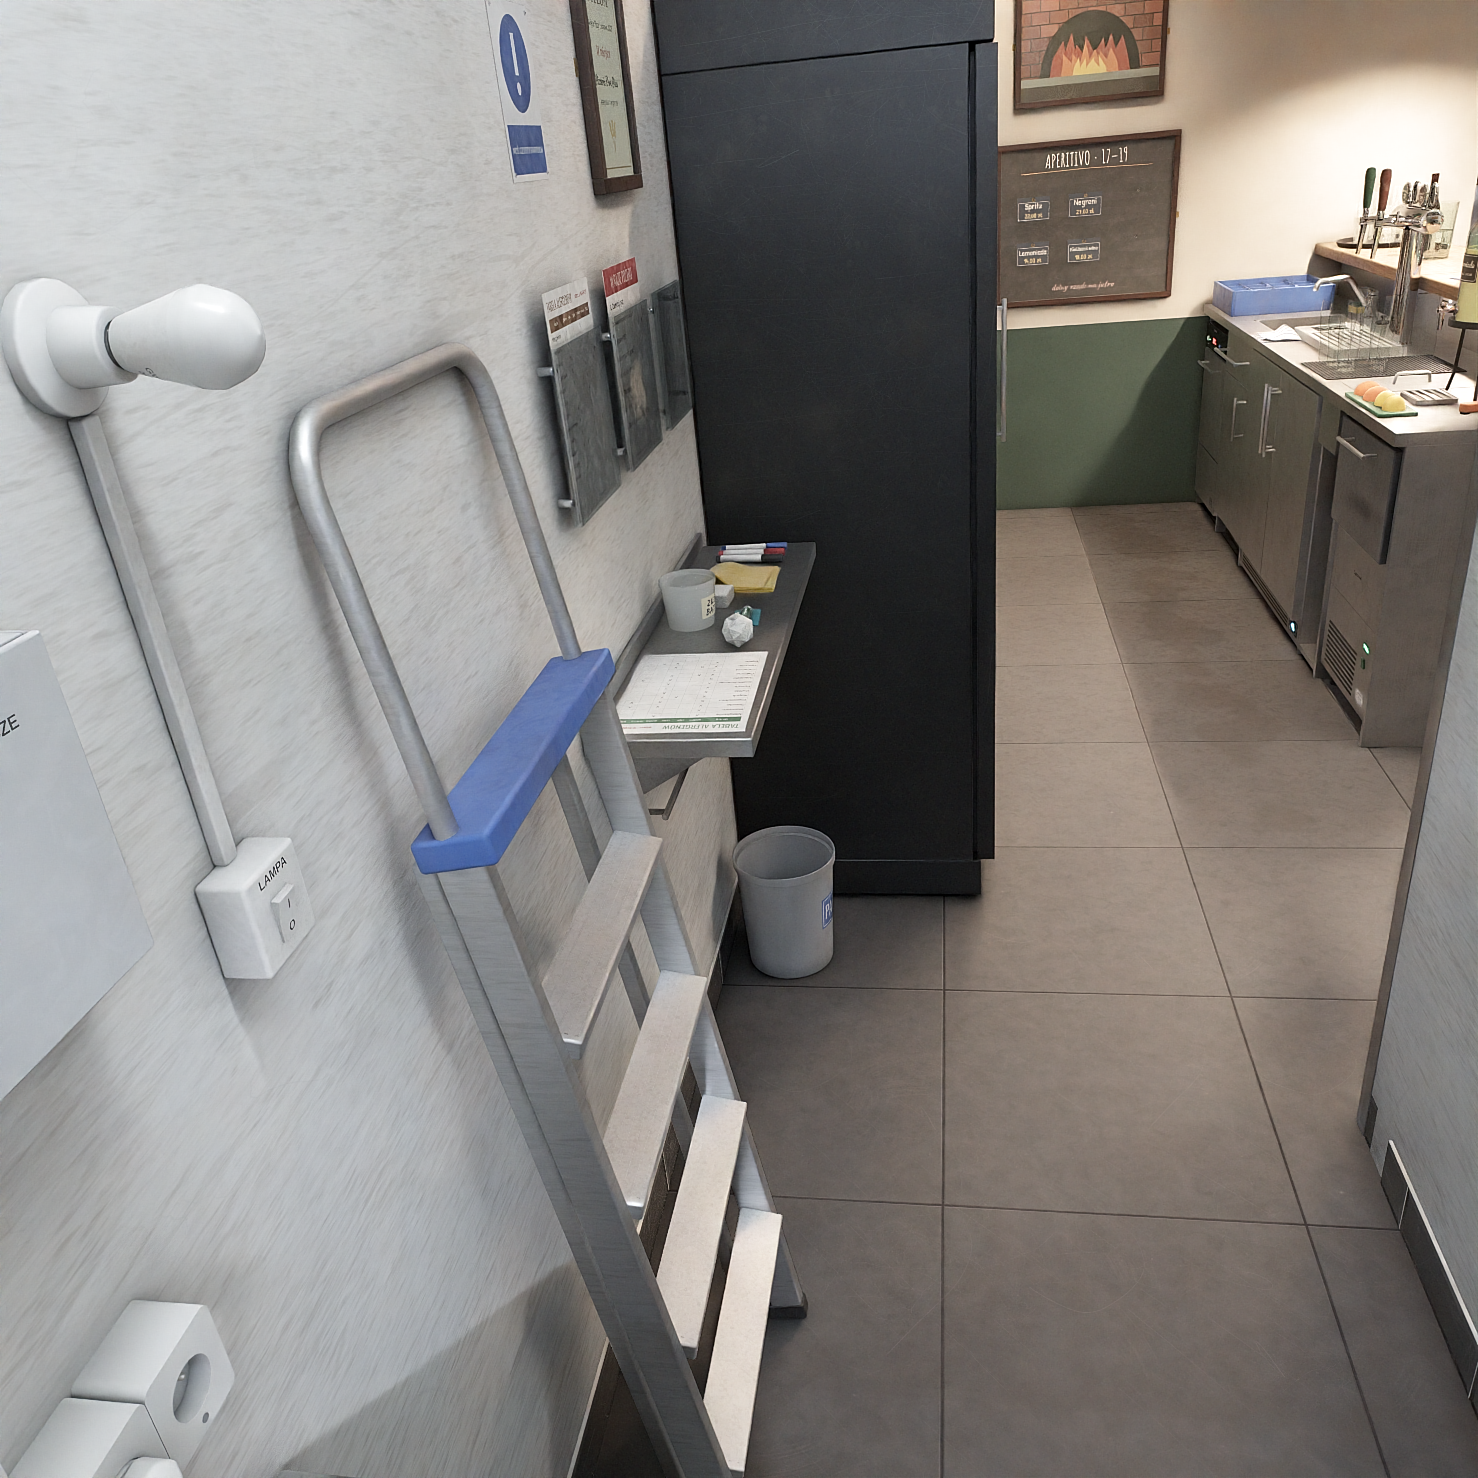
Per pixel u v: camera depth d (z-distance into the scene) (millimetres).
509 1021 1178
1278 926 2746
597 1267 1369
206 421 870
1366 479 3332
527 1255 1494
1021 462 5795
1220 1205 2064
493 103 1428
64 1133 723
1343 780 3303
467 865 1097
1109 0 4909
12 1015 603
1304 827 3108
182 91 847
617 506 1937
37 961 620
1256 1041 2416
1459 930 1749
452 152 1308
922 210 2283
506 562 1452
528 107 1542
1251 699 3800
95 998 662
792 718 2802
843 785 2861
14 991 605
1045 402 5655
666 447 2276
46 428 716
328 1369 1022
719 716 1765
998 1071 2403
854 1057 2476
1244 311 4963
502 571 1439
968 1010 2577
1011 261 5398
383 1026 1127
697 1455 1442
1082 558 5158
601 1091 1812
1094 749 3591
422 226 1231
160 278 821
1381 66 4881
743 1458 1493
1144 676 4025
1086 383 5591
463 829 1099
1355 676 3529
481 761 1237
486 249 1401
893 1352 1868
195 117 861
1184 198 5195
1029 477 5821
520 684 1494
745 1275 1726
